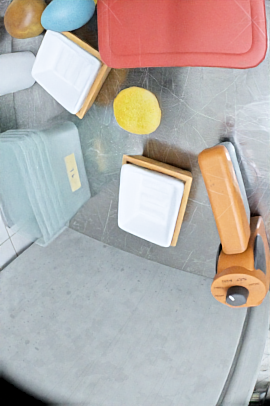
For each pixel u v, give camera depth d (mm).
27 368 261
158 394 260
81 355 325
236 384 266
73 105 324
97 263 560
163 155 349
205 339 376
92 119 374
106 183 413
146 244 433
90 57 280
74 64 321
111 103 350
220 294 241
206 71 281
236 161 286
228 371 299
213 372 301
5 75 316
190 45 208
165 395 257
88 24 314
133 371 306
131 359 332
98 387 263
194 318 426
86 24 315
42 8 290
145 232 361
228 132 299
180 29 205
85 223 482
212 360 327
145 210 368
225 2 178
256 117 277
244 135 292
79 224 492
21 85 365
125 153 374
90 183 429
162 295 484
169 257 424
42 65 328
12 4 272
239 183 276
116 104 336
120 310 440
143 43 224
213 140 311
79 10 256
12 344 302
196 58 209
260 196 312
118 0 214
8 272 479
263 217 322
